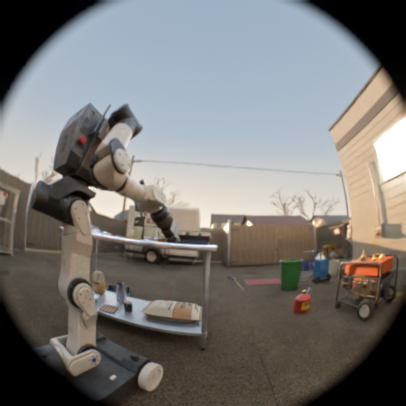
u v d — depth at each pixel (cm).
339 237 615.5
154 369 47.8
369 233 174.6
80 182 53.6
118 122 52.8
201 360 76.8
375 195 161.6
